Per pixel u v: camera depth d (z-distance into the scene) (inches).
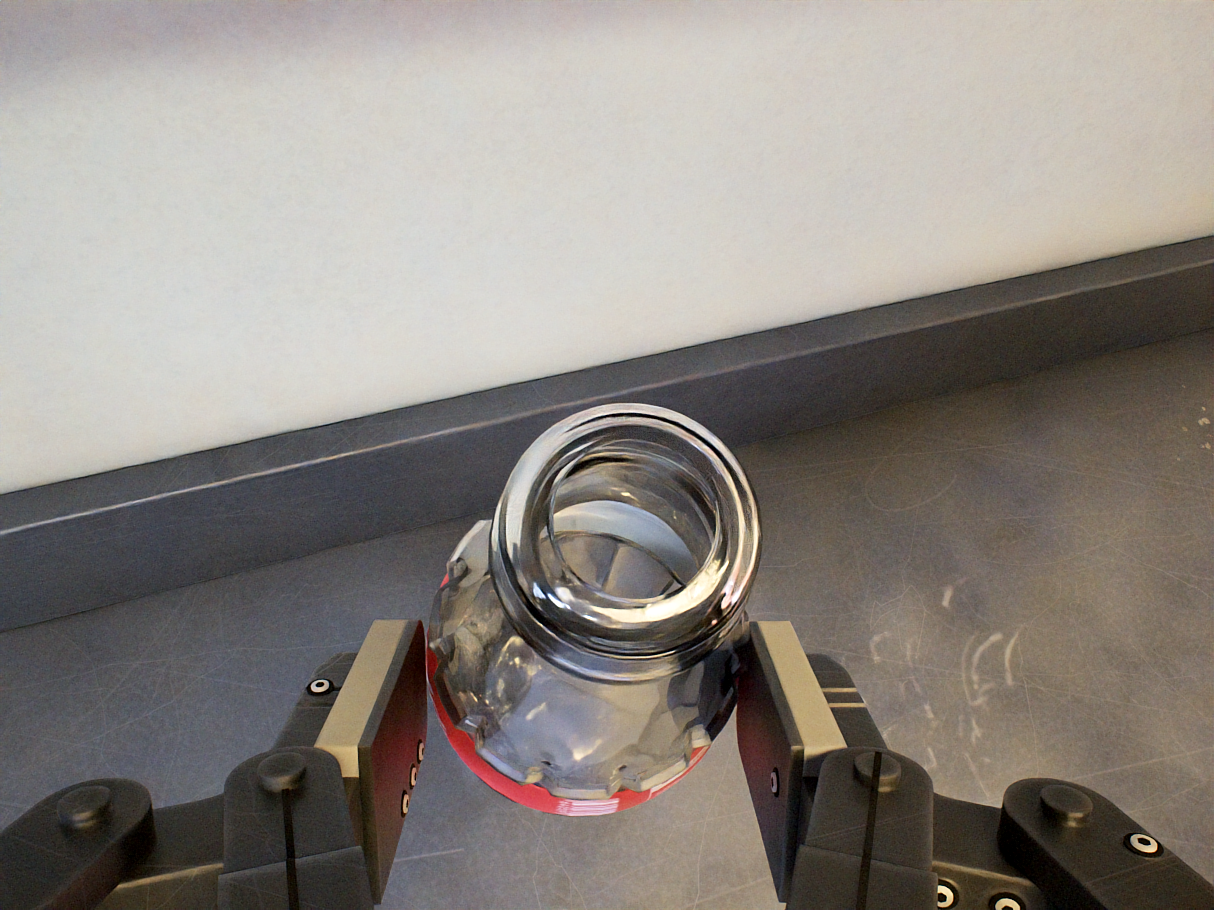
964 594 15.38
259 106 8.76
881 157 12.48
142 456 12.09
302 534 13.71
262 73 8.51
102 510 11.70
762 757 5.18
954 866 3.94
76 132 8.33
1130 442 17.61
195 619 13.52
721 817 12.97
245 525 13.02
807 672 5.15
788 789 4.54
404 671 5.23
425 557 14.51
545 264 11.86
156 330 10.49
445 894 12.01
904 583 15.35
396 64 8.91
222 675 13.14
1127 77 12.93
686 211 11.99
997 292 15.87
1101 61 12.46
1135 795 13.90
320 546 14.15
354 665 5.15
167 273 9.92
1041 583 15.68
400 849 12.23
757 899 12.46
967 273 15.62
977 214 14.34
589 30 9.35
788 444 16.56
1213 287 17.97
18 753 12.25
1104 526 16.49
